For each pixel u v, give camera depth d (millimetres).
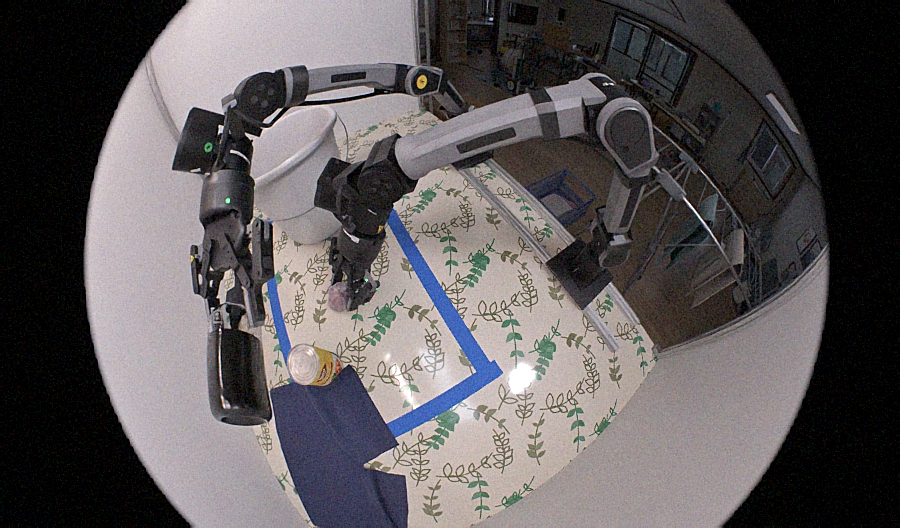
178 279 278
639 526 68
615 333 455
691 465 91
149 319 140
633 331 454
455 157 232
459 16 2698
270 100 160
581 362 429
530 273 528
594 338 453
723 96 1313
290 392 378
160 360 136
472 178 644
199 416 175
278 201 379
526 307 490
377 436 355
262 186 328
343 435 338
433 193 641
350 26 447
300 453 311
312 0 281
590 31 3021
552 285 514
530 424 373
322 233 532
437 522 262
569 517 168
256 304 169
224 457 167
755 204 1524
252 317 165
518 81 2529
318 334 450
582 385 405
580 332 461
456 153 227
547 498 249
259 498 163
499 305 492
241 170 171
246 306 163
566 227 1608
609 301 493
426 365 432
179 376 175
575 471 282
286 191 371
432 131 232
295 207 417
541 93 183
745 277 1192
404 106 856
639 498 115
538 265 538
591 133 185
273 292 491
